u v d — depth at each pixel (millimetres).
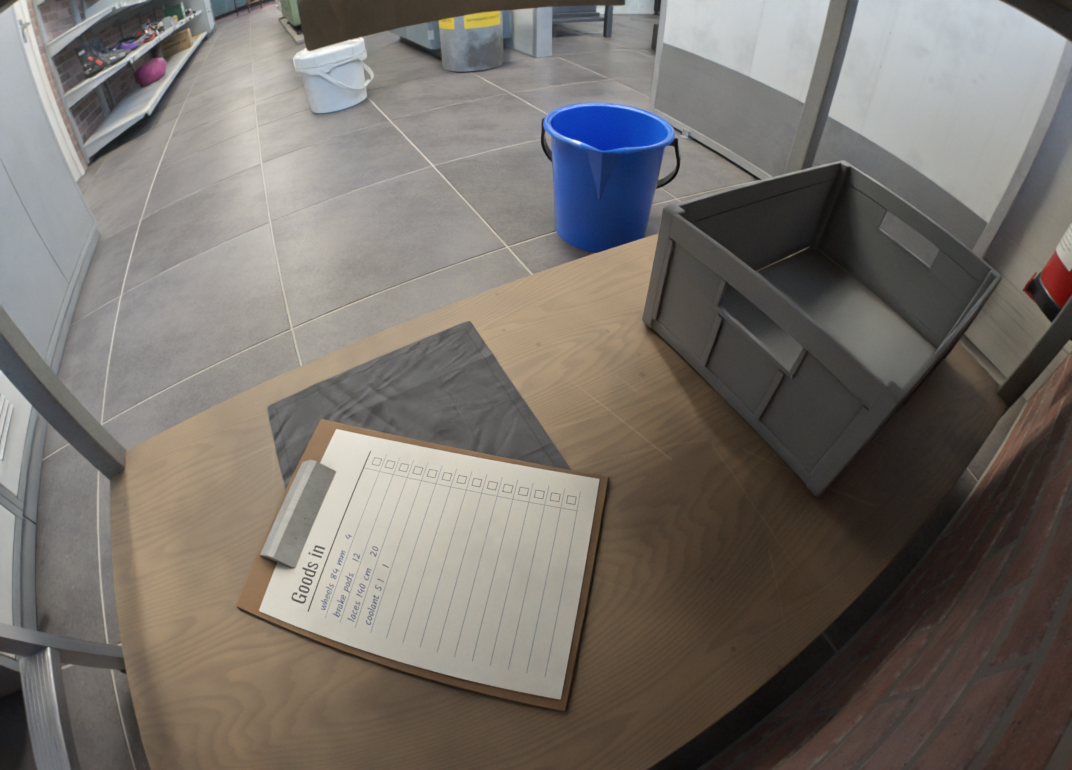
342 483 468
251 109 1877
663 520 458
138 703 310
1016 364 844
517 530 445
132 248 1165
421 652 374
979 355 923
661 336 596
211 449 492
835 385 393
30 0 854
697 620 399
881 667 387
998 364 894
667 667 374
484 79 1877
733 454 502
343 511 450
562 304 635
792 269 695
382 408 530
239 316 945
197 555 414
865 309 648
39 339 776
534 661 373
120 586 380
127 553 404
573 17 2413
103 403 798
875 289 669
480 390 547
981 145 683
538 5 409
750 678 364
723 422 527
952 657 268
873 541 437
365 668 367
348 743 325
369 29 353
